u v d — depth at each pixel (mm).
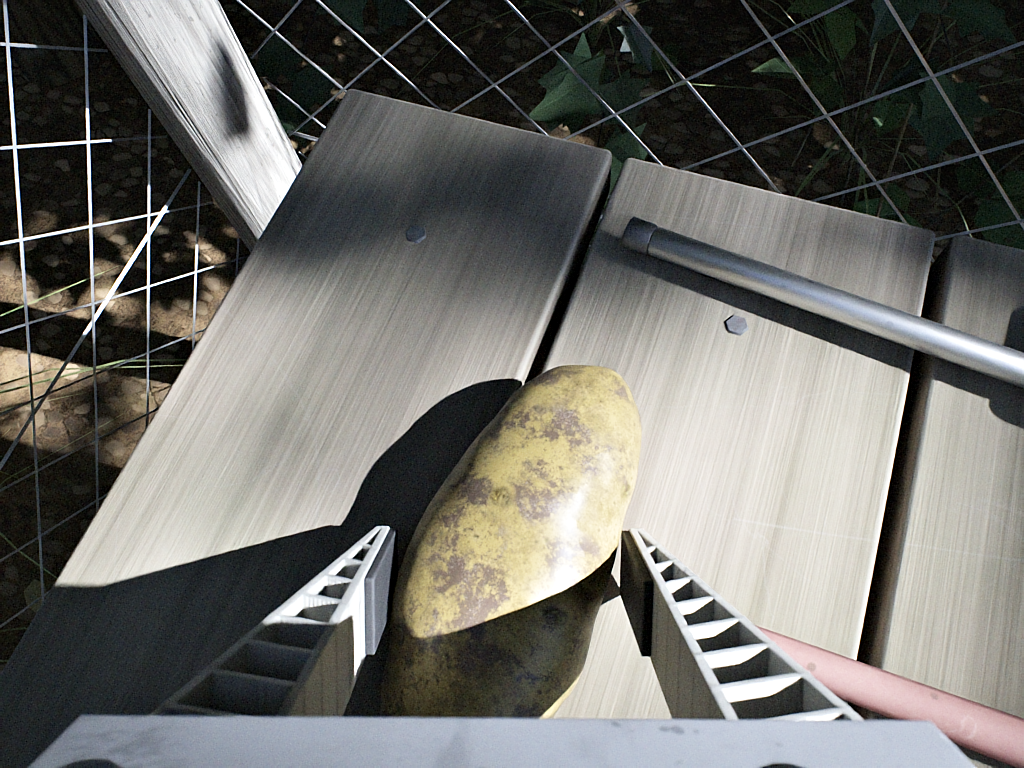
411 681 157
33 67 1363
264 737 64
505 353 217
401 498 202
